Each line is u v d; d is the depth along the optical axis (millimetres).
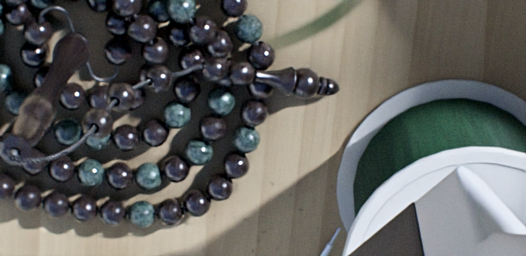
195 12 412
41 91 349
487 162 359
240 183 434
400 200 365
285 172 432
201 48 416
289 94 408
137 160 432
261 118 415
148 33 399
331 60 416
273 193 435
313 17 411
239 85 403
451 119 399
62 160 425
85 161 427
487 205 99
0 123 429
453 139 383
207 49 407
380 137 417
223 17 412
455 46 413
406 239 98
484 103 415
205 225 441
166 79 382
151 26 399
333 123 425
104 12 407
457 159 359
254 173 432
